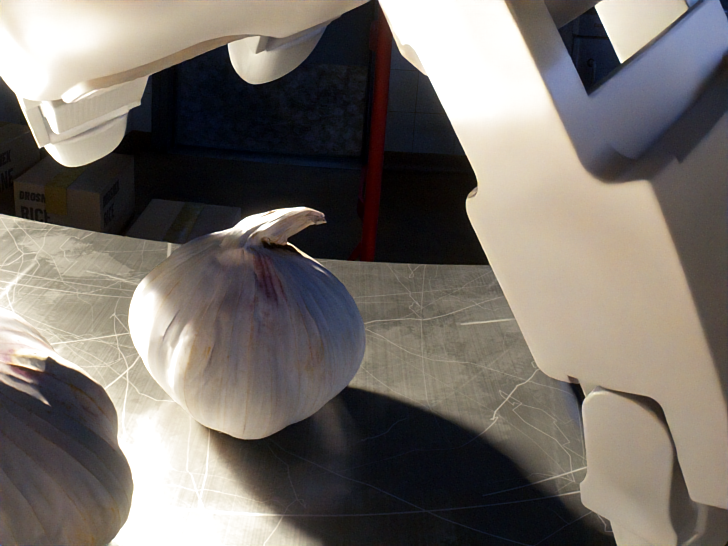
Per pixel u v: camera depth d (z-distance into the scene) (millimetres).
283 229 130
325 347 116
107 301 175
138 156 3090
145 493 99
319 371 113
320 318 119
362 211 1122
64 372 84
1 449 67
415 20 54
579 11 52
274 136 3271
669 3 56
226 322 113
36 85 68
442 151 3104
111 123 147
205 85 3282
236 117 3280
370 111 3115
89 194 1267
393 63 3099
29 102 113
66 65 57
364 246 1068
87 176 1355
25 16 54
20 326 91
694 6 54
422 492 103
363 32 3209
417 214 2544
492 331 168
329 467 112
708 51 52
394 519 96
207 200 2588
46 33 53
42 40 55
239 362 110
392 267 212
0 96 2248
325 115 3245
